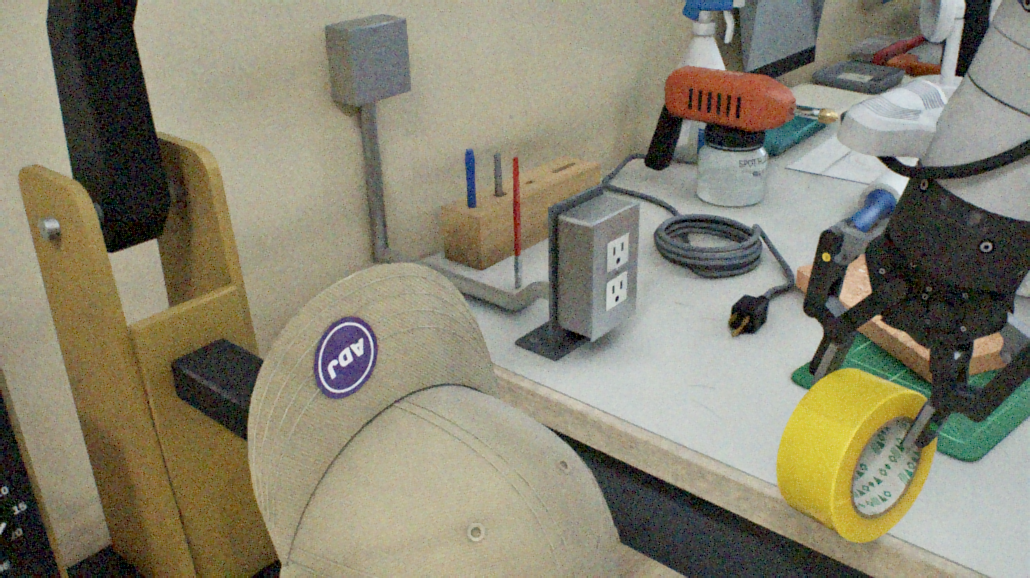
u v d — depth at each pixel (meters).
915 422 0.537
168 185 0.646
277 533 0.456
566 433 0.825
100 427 0.678
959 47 1.797
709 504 0.796
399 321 0.494
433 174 1.129
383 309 0.486
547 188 1.113
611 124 1.393
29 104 0.745
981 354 0.823
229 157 0.903
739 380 0.839
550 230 0.834
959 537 0.646
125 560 0.756
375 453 0.461
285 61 0.922
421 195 1.123
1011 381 0.487
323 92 0.969
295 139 0.958
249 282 0.963
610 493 0.875
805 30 1.675
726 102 1.177
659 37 1.428
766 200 1.240
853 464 0.535
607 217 0.818
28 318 0.793
